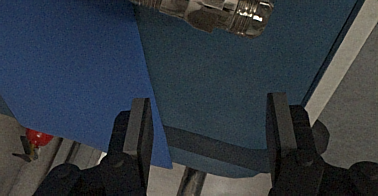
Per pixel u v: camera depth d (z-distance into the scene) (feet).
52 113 1.750
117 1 1.152
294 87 1.188
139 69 1.342
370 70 4.322
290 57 1.106
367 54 4.186
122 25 1.217
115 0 1.152
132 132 0.640
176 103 1.431
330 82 1.468
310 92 1.248
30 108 1.791
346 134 5.198
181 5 0.944
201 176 1.847
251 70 1.184
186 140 1.569
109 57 1.350
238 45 1.131
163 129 1.562
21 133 6.454
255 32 0.929
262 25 0.918
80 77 1.500
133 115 0.667
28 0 1.286
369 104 4.681
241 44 1.124
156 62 1.307
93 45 1.335
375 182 0.483
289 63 1.123
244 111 1.338
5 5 1.343
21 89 1.700
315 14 0.981
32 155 5.666
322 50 1.071
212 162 1.646
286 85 1.188
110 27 1.242
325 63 1.145
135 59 1.312
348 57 1.357
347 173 0.522
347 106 4.833
